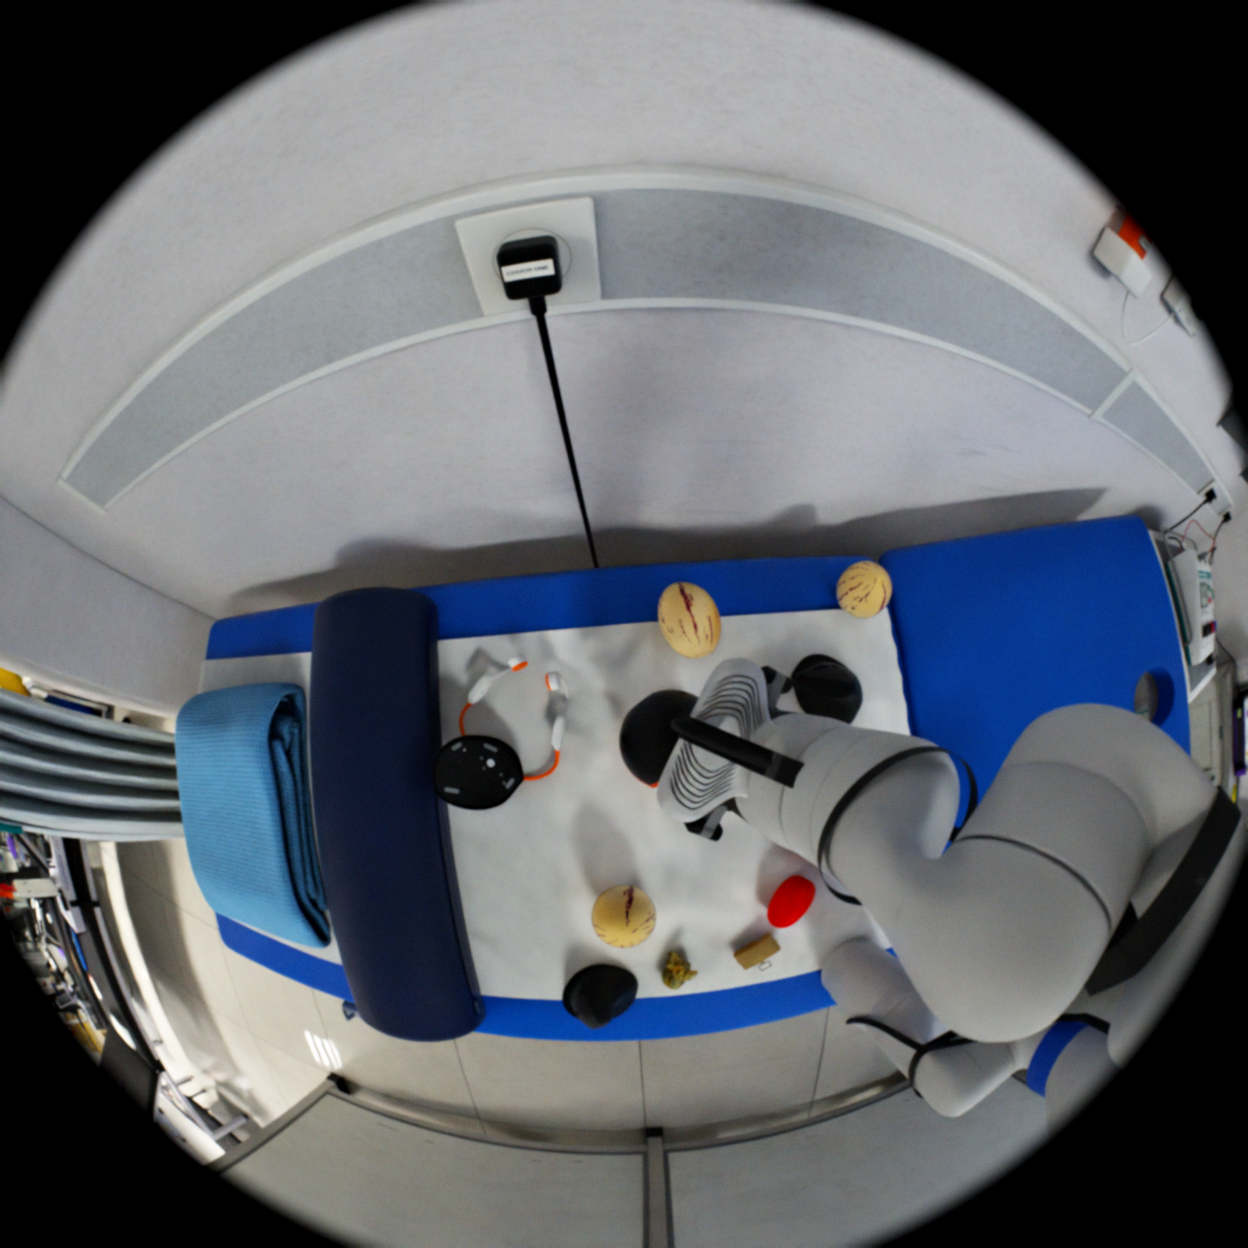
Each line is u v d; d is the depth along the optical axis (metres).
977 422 0.368
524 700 0.526
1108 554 0.358
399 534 0.605
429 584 0.796
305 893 0.415
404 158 0.118
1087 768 0.054
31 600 0.210
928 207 0.132
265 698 0.460
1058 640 0.397
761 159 0.138
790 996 0.396
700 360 0.345
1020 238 0.108
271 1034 0.797
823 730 0.185
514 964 0.428
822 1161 0.381
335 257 0.157
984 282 0.154
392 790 0.425
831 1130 0.517
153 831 0.610
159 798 0.689
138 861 0.999
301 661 0.555
